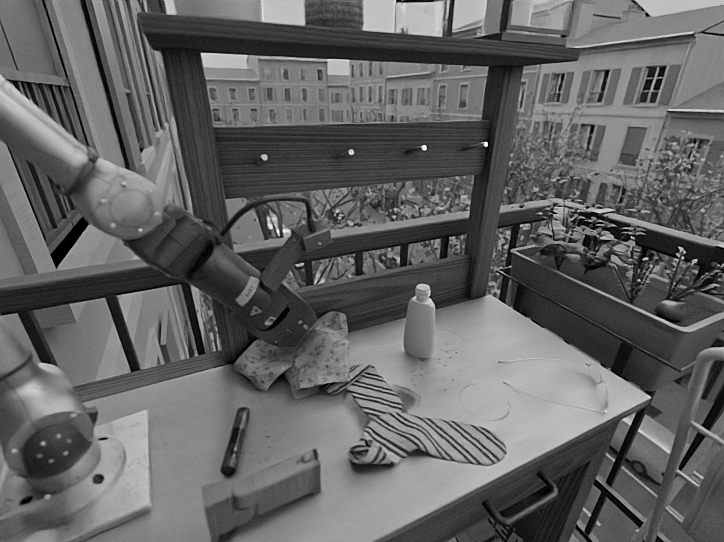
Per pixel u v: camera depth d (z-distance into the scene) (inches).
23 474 13.23
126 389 22.29
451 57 20.26
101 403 21.25
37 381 13.88
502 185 28.72
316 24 16.93
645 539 26.33
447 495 16.37
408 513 15.66
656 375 24.71
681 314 24.12
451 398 21.68
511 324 28.82
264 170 21.27
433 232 31.51
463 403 21.33
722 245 25.82
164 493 16.42
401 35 16.98
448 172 26.85
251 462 17.83
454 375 23.48
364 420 20.13
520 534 38.67
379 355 25.30
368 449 18.07
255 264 25.78
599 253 30.38
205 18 13.70
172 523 15.27
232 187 20.89
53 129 12.27
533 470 19.88
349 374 22.17
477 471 17.43
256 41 14.77
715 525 16.89
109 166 13.44
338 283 26.69
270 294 19.61
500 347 26.15
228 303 18.69
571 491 25.88
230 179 20.68
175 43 15.37
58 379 15.01
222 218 20.68
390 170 24.76
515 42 19.85
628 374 26.48
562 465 21.38
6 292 20.24
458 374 23.57
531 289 31.96
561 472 21.75
